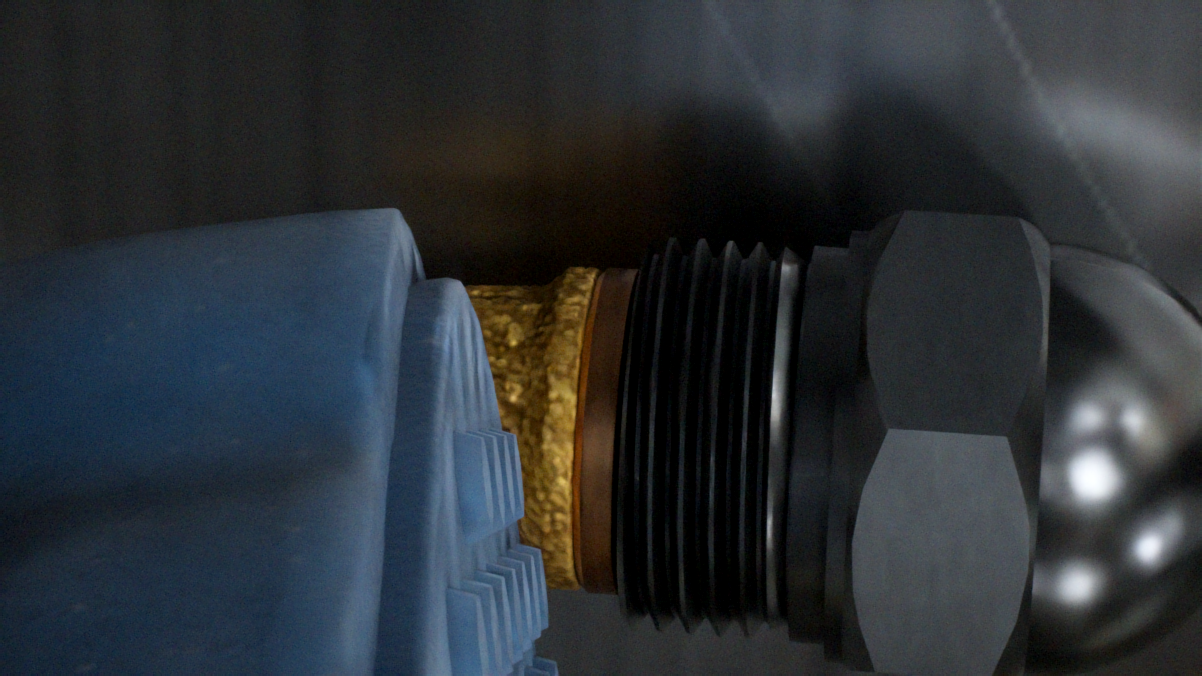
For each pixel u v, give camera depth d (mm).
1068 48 124
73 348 88
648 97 126
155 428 84
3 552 78
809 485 115
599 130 127
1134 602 116
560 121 127
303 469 80
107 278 91
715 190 127
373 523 79
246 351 86
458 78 127
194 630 72
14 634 73
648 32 125
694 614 120
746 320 117
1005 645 115
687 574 117
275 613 72
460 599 80
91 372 87
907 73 125
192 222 130
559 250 129
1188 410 115
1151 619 117
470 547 89
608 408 117
